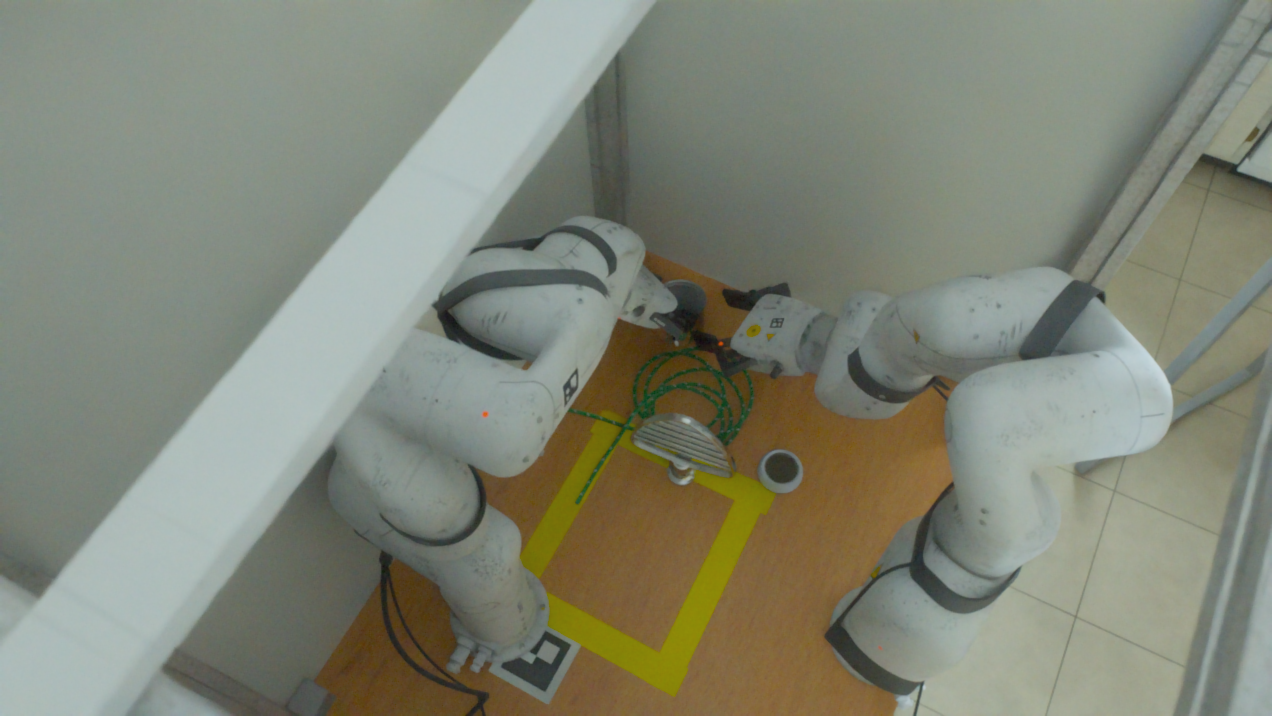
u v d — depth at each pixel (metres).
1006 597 2.050
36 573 0.667
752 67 1.132
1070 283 0.846
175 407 0.787
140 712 0.280
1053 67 0.945
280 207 0.802
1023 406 0.745
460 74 0.967
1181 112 0.873
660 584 1.298
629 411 1.421
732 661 1.250
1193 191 2.548
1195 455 2.197
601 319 0.836
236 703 1.017
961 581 0.867
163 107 0.652
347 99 0.823
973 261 1.215
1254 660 0.283
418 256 0.334
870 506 1.347
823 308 1.449
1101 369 0.764
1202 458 2.193
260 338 0.319
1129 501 2.147
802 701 1.226
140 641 0.273
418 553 0.930
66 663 0.271
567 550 1.322
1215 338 1.671
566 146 1.272
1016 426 0.742
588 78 0.384
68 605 0.278
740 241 1.415
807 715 1.218
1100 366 0.767
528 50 0.380
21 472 0.672
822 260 1.358
